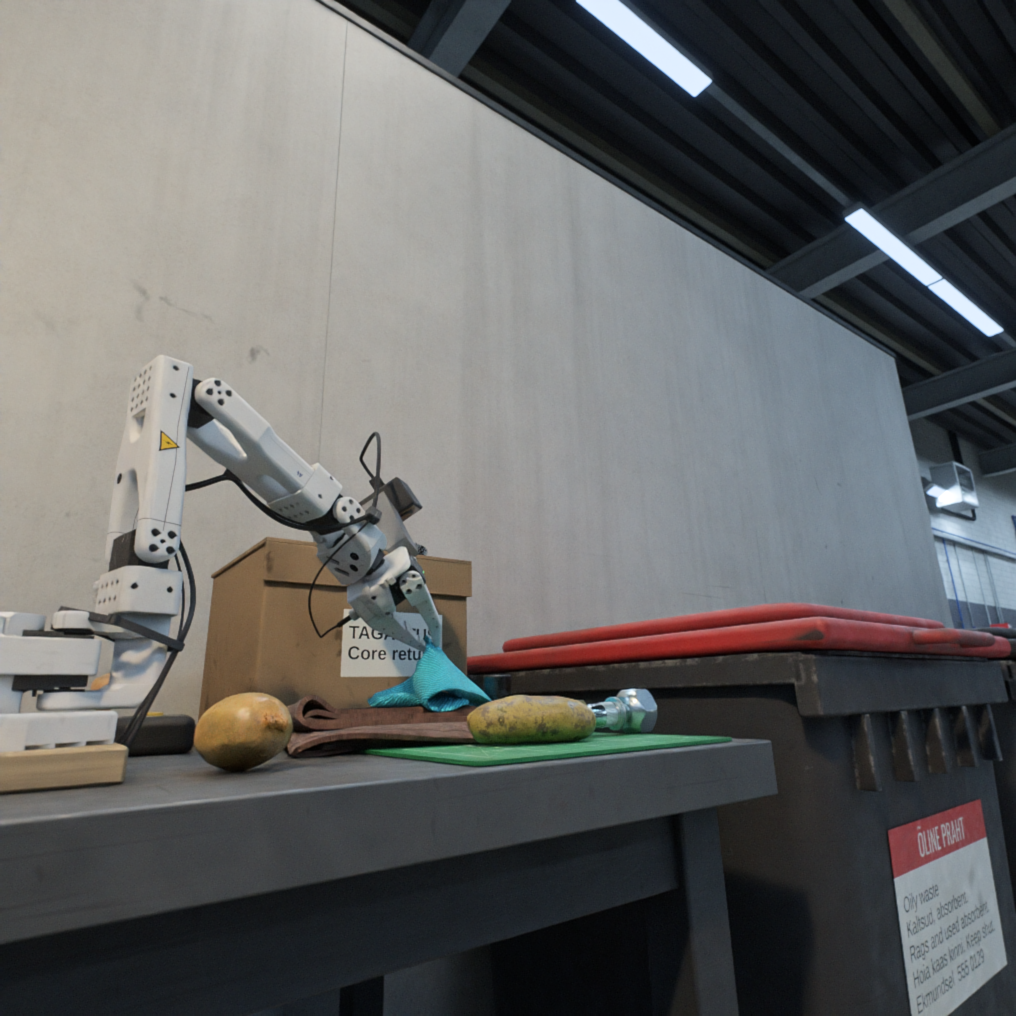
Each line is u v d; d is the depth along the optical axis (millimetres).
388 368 1270
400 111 1466
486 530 1316
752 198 5710
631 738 518
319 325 1201
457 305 1422
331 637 692
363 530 536
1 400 876
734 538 1841
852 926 579
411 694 592
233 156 1181
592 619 1431
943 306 7429
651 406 1760
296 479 497
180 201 1099
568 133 4814
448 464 1300
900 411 2860
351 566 555
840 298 7141
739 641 650
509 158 1658
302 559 688
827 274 5982
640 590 1549
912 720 728
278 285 1171
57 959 261
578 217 1774
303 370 1158
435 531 1242
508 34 4206
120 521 433
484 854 384
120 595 390
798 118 4989
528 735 473
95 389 948
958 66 4491
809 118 4886
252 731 358
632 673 755
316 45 1365
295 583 683
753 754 488
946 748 730
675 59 3684
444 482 1283
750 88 4730
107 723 355
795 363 2353
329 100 1349
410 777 324
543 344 1560
